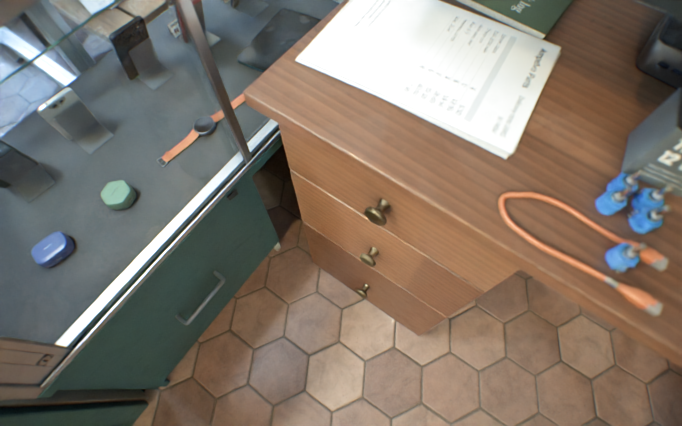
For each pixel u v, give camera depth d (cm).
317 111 45.3
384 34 50.7
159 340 78.2
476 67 47.9
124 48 69.7
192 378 99.9
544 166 41.7
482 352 102.1
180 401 97.4
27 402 54.2
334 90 46.8
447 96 45.7
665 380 98.0
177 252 64.5
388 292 86.4
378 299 97.7
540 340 103.3
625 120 44.5
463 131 43.4
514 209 39.4
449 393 97.7
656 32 47.5
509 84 46.6
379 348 103.0
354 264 85.5
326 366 101.1
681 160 36.2
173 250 63.3
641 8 53.9
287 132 53.2
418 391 98.1
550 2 52.5
